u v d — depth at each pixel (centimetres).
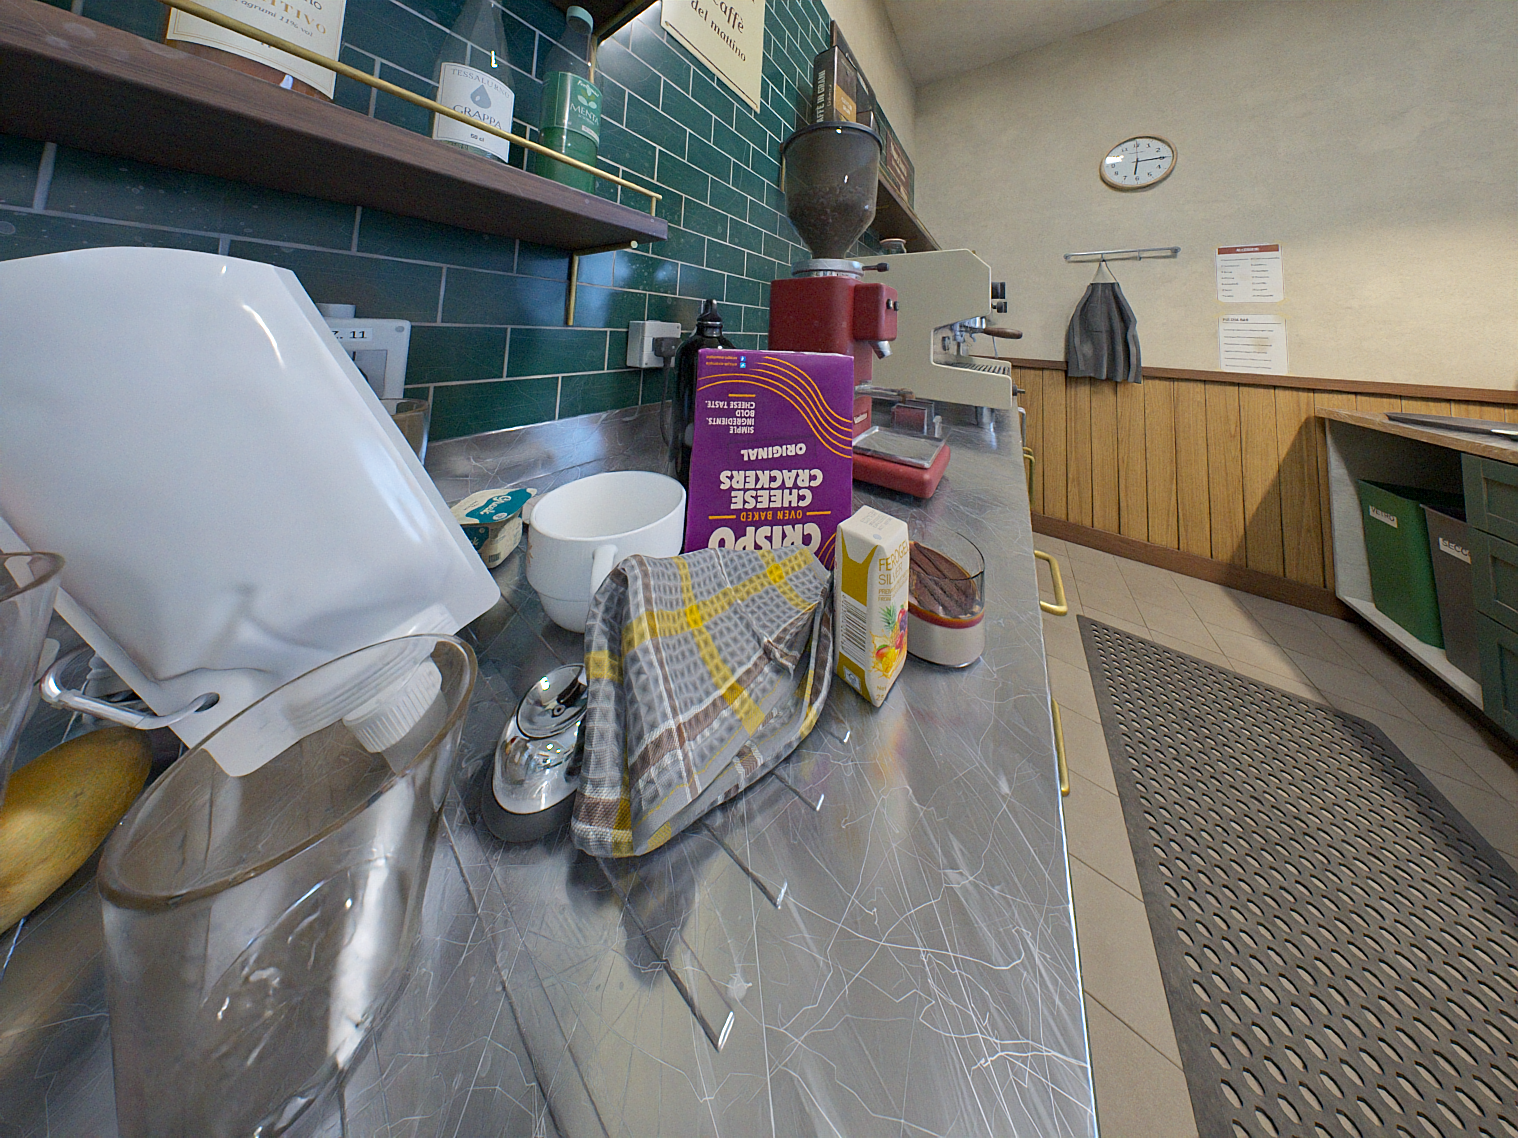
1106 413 196.5
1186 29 191.4
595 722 17.3
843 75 112.7
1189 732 102.8
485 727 20.2
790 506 34.1
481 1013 11.9
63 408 12.8
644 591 21.3
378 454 17.9
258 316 15.7
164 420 13.8
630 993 12.3
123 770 14.9
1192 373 178.7
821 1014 12.1
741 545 33.0
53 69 17.7
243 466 14.9
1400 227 150.6
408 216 41.7
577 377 58.0
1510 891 74.7
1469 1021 59.7
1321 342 159.3
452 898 14.2
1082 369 197.3
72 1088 10.5
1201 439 176.6
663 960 13.0
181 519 14.0
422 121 42.7
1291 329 164.2
